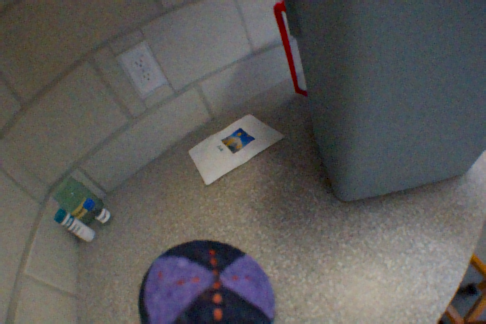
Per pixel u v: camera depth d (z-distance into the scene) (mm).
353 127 143
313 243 219
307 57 205
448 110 106
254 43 492
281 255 223
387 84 103
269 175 324
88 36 280
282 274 205
